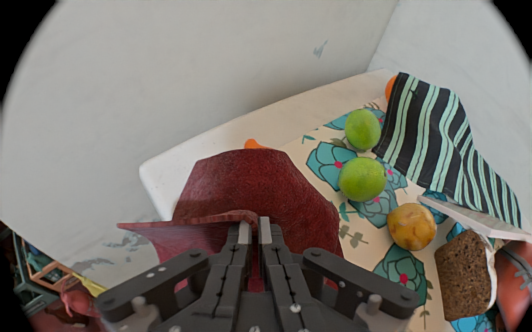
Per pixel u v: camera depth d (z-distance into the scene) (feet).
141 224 0.510
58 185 0.877
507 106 1.289
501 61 1.153
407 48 1.811
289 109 1.236
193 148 0.993
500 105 1.344
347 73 2.073
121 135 1.013
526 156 1.284
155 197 0.856
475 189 1.189
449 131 1.193
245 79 1.334
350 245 0.879
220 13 0.883
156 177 0.887
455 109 1.193
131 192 1.345
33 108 0.558
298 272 0.301
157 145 1.244
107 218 1.325
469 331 0.716
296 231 0.753
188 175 0.920
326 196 0.979
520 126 1.247
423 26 1.563
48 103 0.606
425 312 0.761
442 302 0.792
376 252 0.880
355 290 0.299
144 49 0.784
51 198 0.878
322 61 1.680
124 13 0.603
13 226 0.724
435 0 1.321
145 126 1.089
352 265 0.340
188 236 0.621
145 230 0.570
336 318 0.243
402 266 0.863
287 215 0.721
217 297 0.250
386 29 1.858
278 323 0.233
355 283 0.299
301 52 1.453
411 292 0.261
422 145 1.186
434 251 0.926
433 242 0.951
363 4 1.390
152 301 0.273
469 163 1.342
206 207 0.741
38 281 1.977
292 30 1.242
